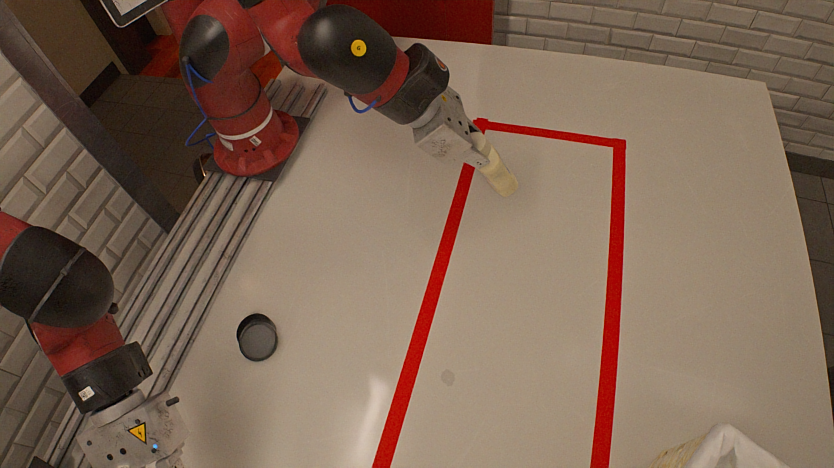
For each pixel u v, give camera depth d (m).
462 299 0.810
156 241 1.280
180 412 0.742
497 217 0.900
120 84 2.554
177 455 0.510
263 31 0.599
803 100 1.457
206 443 0.709
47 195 0.922
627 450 0.641
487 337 0.766
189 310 0.819
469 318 0.789
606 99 1.056
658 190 0.896
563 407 0.688
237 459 0.691
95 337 0.475
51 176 0.923
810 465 0.586
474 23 1.460
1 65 0.763
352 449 0.686
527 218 0.891
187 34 0.703
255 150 0.970
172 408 0.523
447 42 1.241
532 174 0.951
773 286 0.753
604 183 0.919
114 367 0.484
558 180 0.935
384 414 0.712
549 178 0.941
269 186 0.981
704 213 0.854
